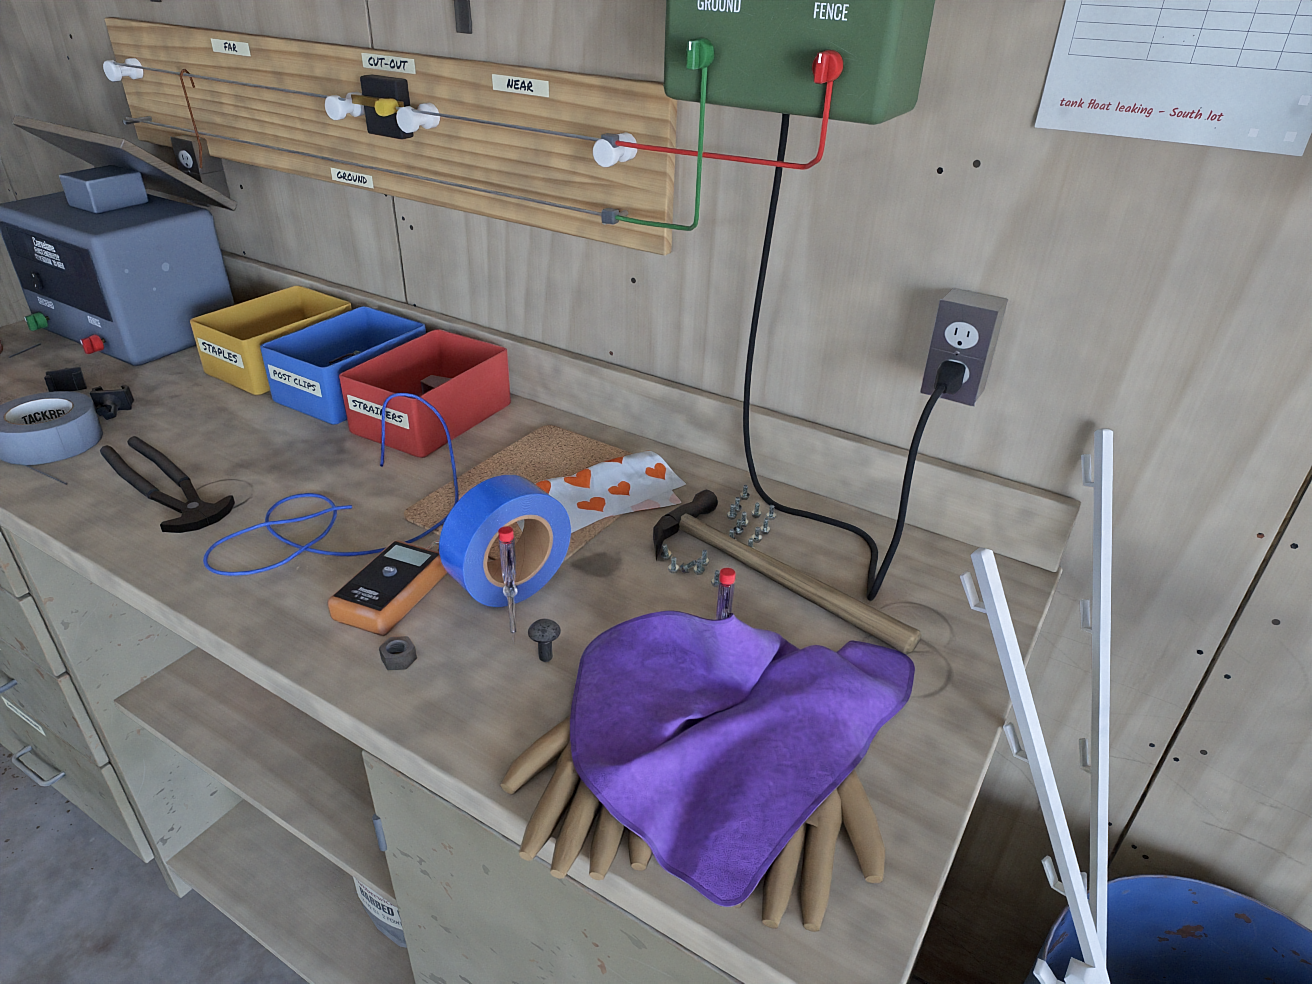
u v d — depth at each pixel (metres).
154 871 1.642
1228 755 1.015
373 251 1.405
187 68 1.414
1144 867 1.150
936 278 0.944
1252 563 0.904
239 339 1.277
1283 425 0.831
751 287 1.069
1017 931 1.329
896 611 0.938
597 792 0.698
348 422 1.222
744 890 0.645
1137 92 0.773
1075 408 0.928
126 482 1.113
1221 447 0.869
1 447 1.127
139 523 1.039
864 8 0.759
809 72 0.808
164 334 1.411
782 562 0.972
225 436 1.218
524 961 0.834
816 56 0.778
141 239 1.333
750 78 0.840
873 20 0.760
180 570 0.966
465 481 1.127
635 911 0.672
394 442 1.190
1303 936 1.012
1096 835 0.958
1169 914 1.094
